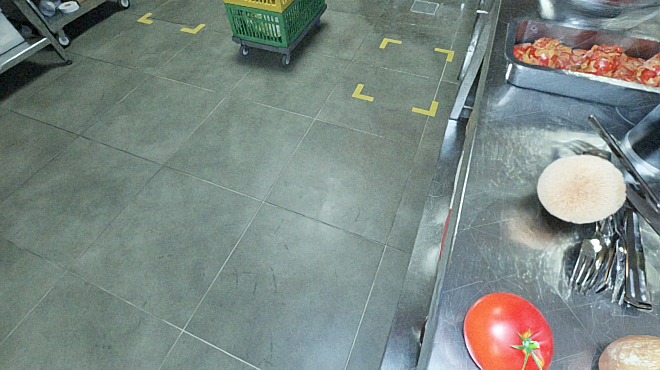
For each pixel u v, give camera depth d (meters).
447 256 0.355
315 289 1.187
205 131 1.699
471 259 0.347
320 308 1.146
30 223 1.391
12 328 1.134
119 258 1.282
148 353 1.075
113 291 1.203
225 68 2.033
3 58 1.817
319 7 2.137
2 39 1.822
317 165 1.539
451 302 0.321
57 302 1.184
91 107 1.843
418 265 1.026
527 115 0.477
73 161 1.599
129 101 1.865
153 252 1.293
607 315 0.309
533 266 0.340
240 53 2.066
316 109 1.777
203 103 1.836
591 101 0.491
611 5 0.508
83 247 1.315
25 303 1.185
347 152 1.583
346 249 1.278
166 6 2.561
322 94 1.853
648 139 0.401
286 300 1.166
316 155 1.577
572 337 0.299
